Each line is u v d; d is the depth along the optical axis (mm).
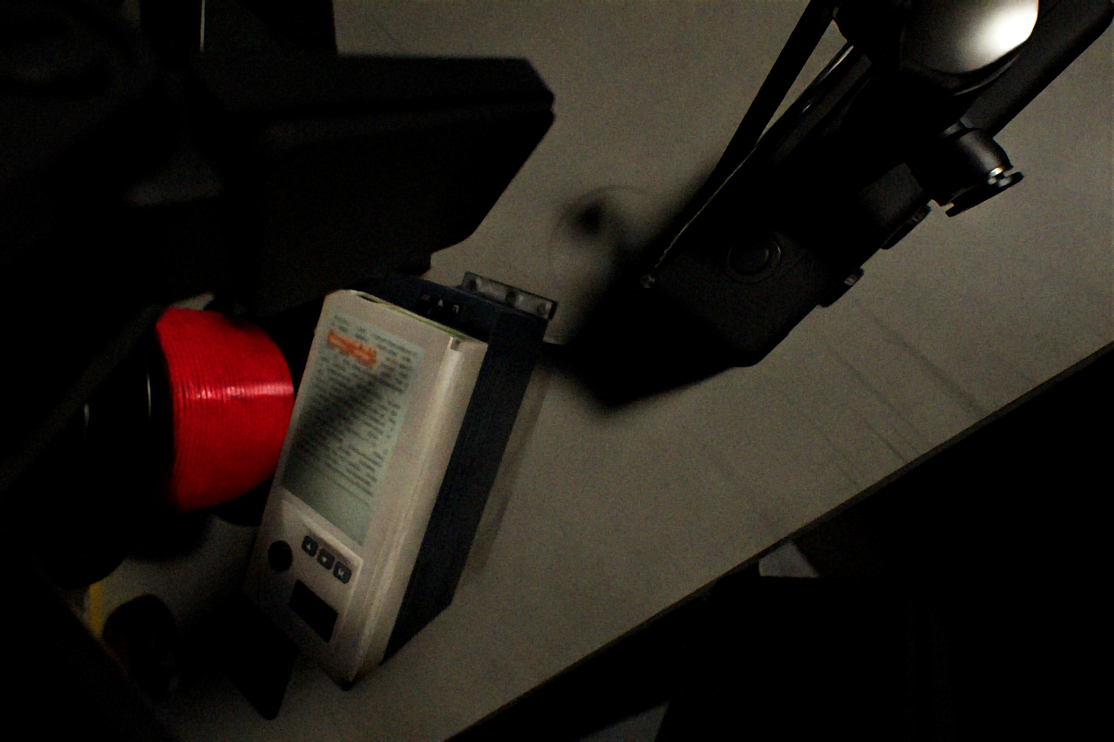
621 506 227
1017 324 166
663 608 217
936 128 97
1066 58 112
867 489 185
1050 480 691
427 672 275
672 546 216
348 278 57
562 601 239
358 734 297
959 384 173
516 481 253
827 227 131
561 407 243
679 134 221
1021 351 166
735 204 141
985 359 170
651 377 223
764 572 406
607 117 238
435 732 271
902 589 55
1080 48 111
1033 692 691
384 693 289
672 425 218
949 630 735
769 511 199
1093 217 159
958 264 174
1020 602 700
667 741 57
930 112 91
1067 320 161
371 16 315
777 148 132
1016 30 77
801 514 194
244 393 287
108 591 443
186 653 362
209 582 373
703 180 216
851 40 100
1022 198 167
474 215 67
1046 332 163
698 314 145
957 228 175
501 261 263
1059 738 677
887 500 776
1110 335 156
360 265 56
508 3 267
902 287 181
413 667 280
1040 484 695
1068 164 162
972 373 171
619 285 232
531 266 254
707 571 209
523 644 248
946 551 740
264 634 324
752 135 148
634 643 640
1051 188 164
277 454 314
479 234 270
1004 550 710
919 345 178
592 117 241
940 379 175
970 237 173
